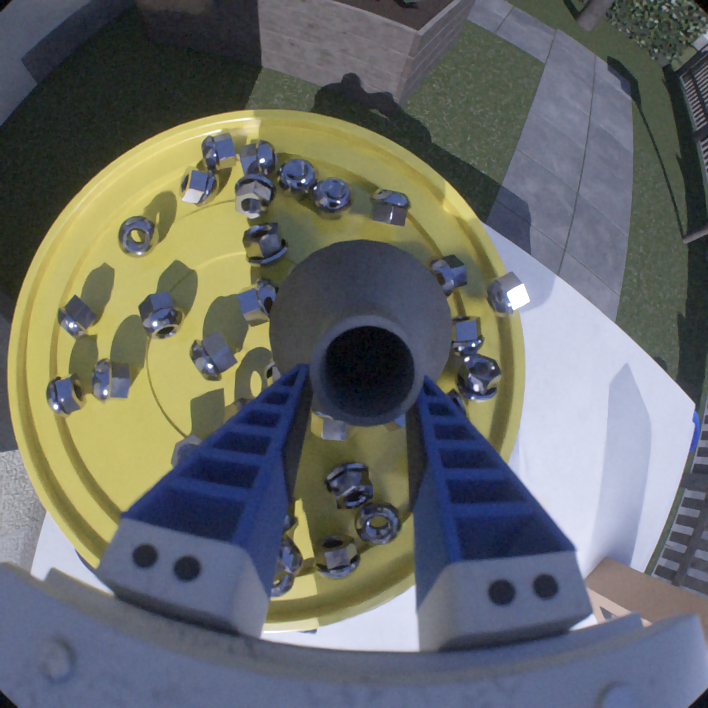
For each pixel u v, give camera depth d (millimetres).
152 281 179
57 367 166
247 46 1479
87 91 1456
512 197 1686
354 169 200
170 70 1544
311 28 1251
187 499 59
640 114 2156
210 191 173
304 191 184
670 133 2230
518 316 192
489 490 66
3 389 580
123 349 172
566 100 1941
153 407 171
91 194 170
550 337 624
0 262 1261
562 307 638
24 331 156
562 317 634
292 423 81
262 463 66
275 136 197
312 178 181
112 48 1519
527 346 613
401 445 188
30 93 1396
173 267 182
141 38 1561
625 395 637
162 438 169
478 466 76
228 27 1358
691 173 2176
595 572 561
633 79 2298
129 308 175
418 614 58
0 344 764
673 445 647
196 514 61
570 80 2014
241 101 1563
